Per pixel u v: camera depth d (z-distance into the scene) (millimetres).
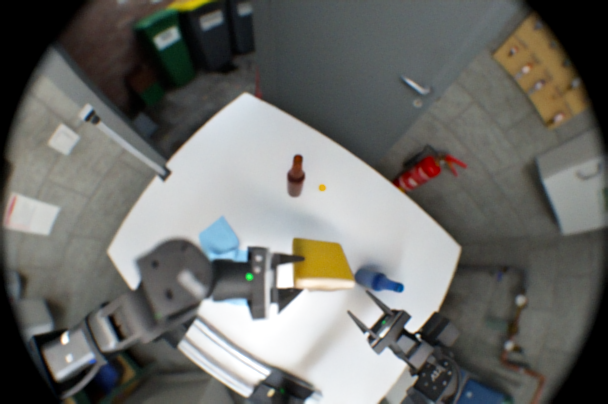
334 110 944
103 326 88
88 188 373
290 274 554
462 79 438
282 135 676
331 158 674
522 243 668
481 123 517
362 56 554
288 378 447
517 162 475
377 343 244
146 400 527
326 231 601
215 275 153
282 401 362
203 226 556
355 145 1107
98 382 425
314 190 632
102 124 240
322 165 661
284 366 471
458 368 142
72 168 276
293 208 608
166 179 576
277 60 794
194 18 931
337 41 542
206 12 960
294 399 394
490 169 636
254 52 1933
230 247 543
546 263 430
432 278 602
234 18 1272
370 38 461
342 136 1107
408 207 664
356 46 524
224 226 561
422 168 880
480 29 190
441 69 403
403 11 298
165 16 740
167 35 941
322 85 821
